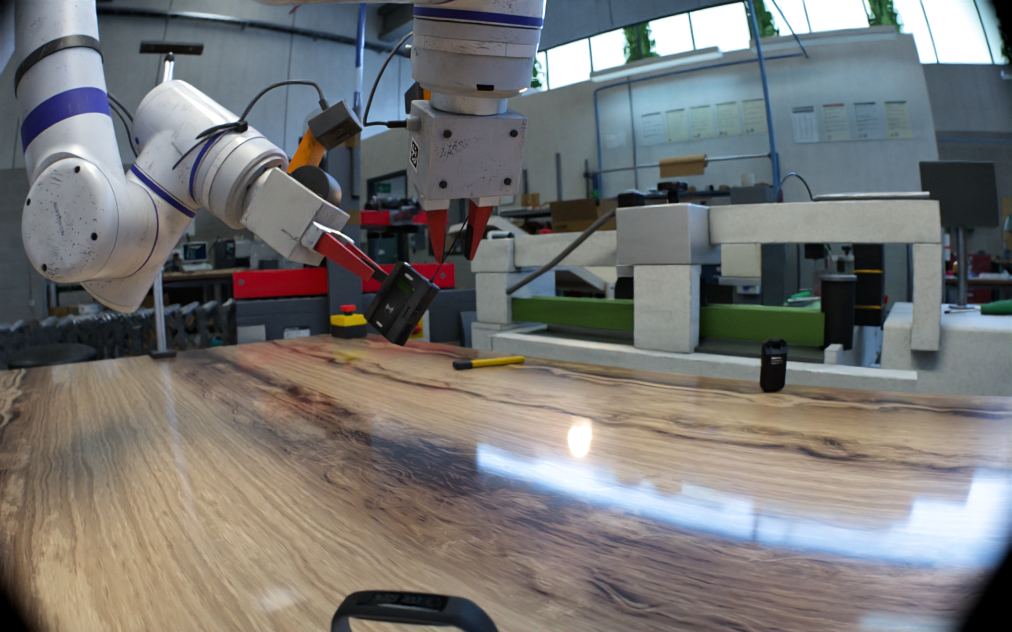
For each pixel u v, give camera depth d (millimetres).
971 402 435
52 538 236
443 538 329
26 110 275
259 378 820
